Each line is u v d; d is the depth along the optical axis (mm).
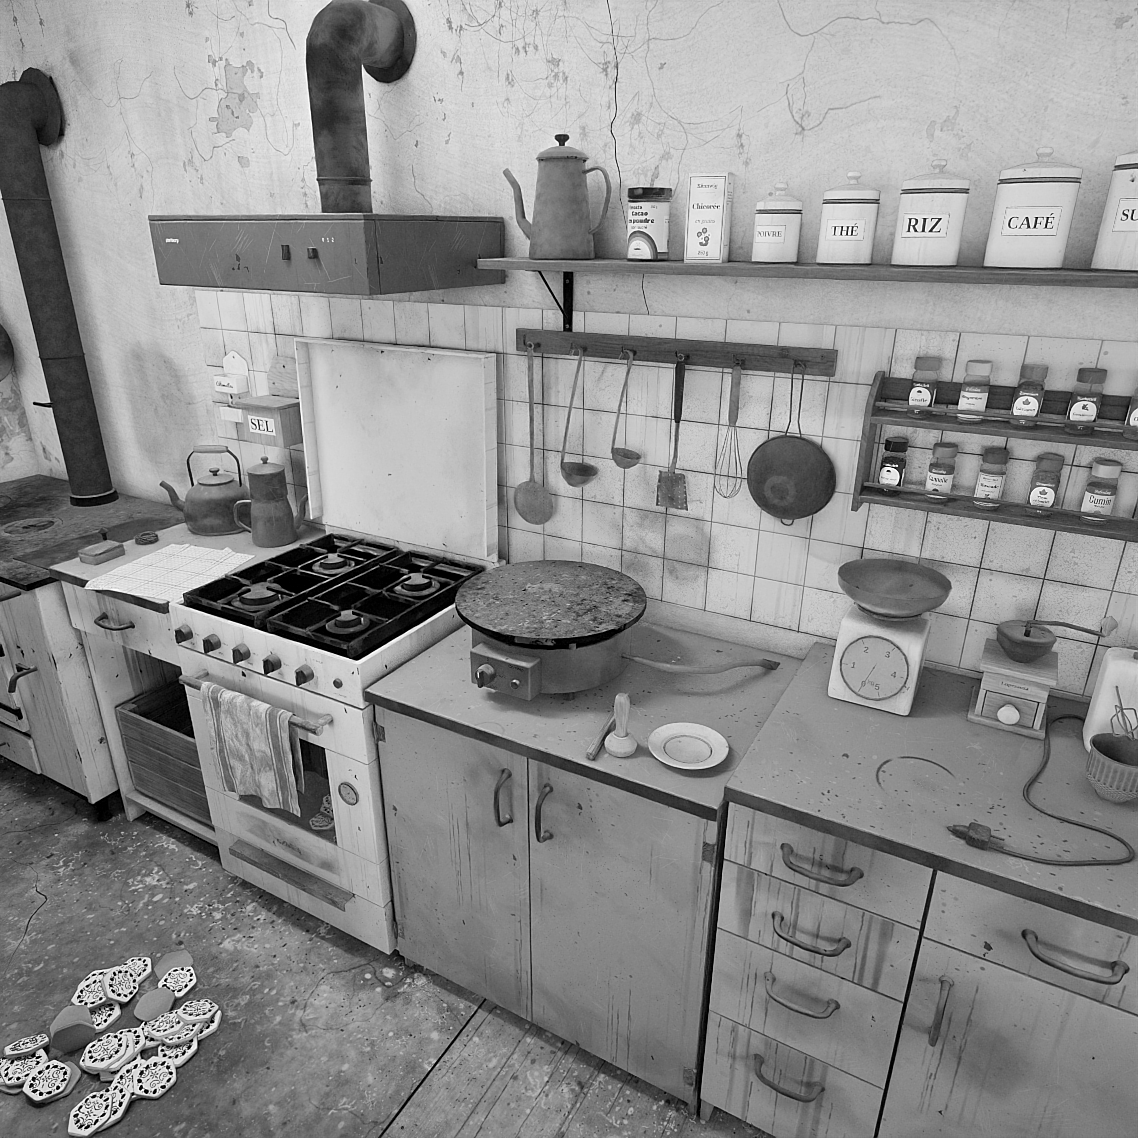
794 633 1819
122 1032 1837
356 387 2135
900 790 1319
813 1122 1510
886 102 1407
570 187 1588
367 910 1984
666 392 1775
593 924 1625
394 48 1784
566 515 2010
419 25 1777
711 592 1883
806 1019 1437
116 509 2717
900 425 1484
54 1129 1665
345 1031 1870
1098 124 1281
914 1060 1352
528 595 1729
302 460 2403
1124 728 1233
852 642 1538
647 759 1479
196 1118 1687
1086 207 1322
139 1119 1683
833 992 1388
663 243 1558
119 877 2311
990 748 1427
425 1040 1848
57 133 2424
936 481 1507
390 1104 1713
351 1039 1851
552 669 1609
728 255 1621
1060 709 1544
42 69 2403
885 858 1254
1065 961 1166
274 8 1947
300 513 2340
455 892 1810
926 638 1515
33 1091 1709
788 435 1643
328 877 2013
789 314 1599
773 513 1680
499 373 1968
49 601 2215
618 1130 1666
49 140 2445
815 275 1363
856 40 1398
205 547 2312
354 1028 1877
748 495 1761
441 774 1700
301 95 1990
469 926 1826
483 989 1879
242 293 2298
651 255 1557
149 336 2563
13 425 3026
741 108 1522
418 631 1847
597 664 1637
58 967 2029
